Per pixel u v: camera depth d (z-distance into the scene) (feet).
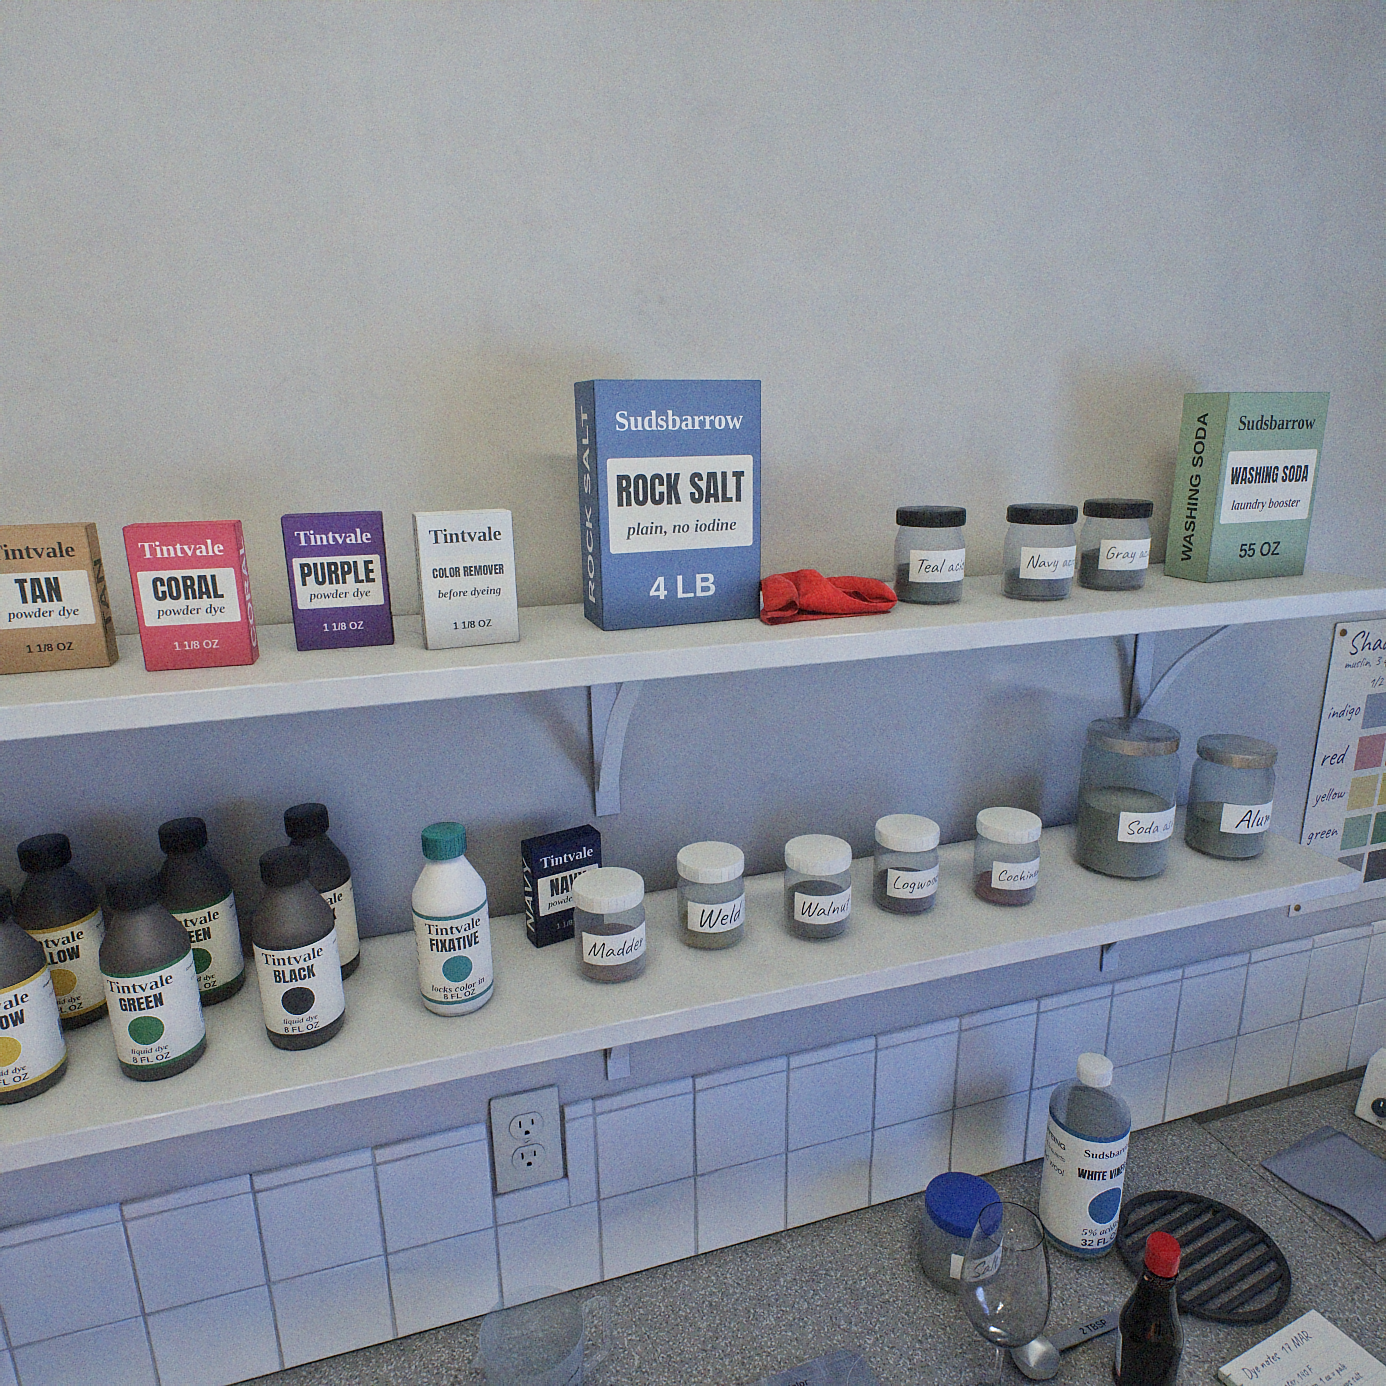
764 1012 2.697
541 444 2.801
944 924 3.032
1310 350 3.575
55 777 2.620
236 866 2.828
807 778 3.357
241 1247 3.112
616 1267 3.604
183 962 2.337
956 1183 3.651
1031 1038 3.977
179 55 2.313
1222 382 3.488
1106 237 3.200
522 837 3.084
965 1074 3.911
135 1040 2.300
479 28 2.493
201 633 2.193
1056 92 3.021
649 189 2.720
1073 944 2.999
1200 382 3.458
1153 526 3.550
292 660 2.276
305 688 2.102
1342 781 4.193
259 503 2.609
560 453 2.824
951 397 3.169
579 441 2.566
